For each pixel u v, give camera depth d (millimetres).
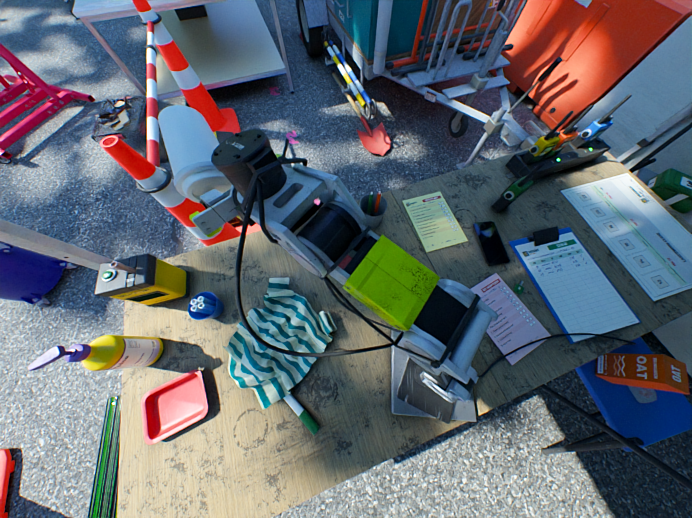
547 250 678
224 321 599
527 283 642
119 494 460
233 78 1938
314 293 630
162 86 1890
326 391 534
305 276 651
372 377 546
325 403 524
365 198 661
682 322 1122
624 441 698
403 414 501
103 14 1412
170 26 2301
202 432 502
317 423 509
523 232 710
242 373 506
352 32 1731
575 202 753
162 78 1937
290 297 622
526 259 666
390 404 523
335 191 229
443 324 210
